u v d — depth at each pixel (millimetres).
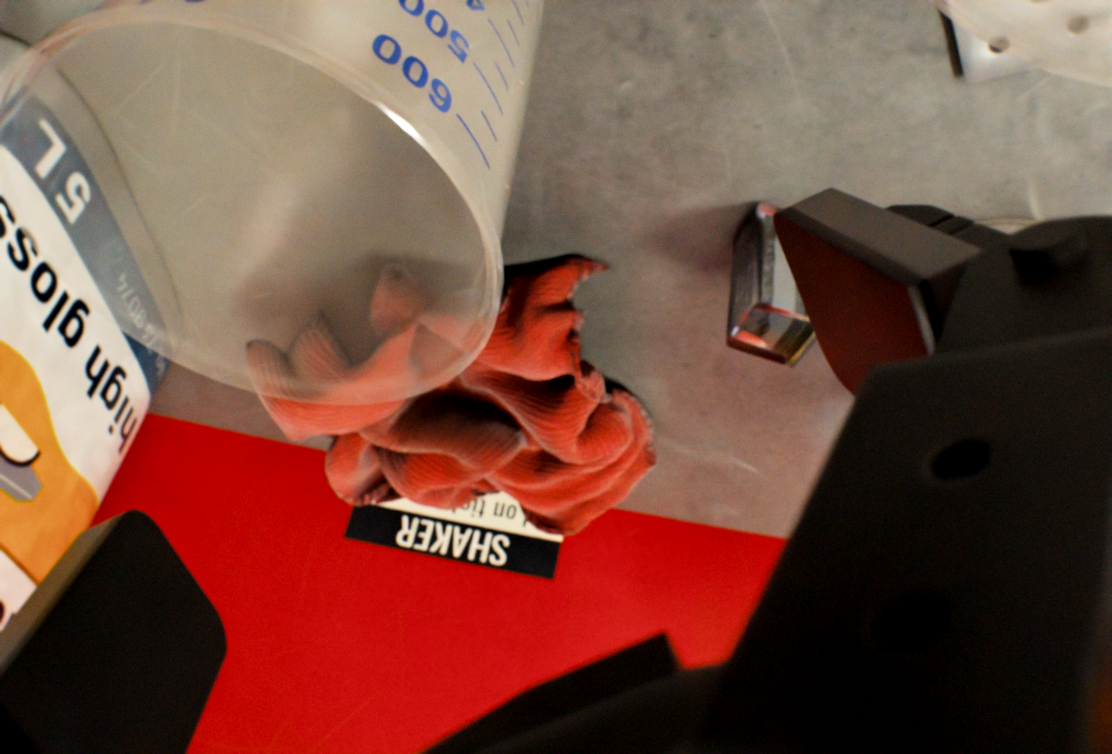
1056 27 218
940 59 236
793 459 391
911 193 272
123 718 84
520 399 346
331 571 456
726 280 314
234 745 397
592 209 299
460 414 361
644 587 467
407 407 360
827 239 84
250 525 467
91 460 314
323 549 463
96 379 310
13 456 269
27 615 84
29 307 270
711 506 431
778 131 263
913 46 234
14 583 275
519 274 320
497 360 314
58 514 296
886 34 233
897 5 226
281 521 470
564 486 392
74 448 301
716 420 377
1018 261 58
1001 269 60
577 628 450
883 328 78
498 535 477
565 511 401
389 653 433
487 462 358
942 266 67
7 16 272
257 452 494
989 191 266
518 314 312
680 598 465
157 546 105
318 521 472
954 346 54
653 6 239
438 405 363
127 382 331
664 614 459
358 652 431
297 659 426
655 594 465
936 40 232
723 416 374
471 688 426
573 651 442
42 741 73
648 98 262
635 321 338
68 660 81
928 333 68
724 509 432
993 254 63
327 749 401
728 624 458
